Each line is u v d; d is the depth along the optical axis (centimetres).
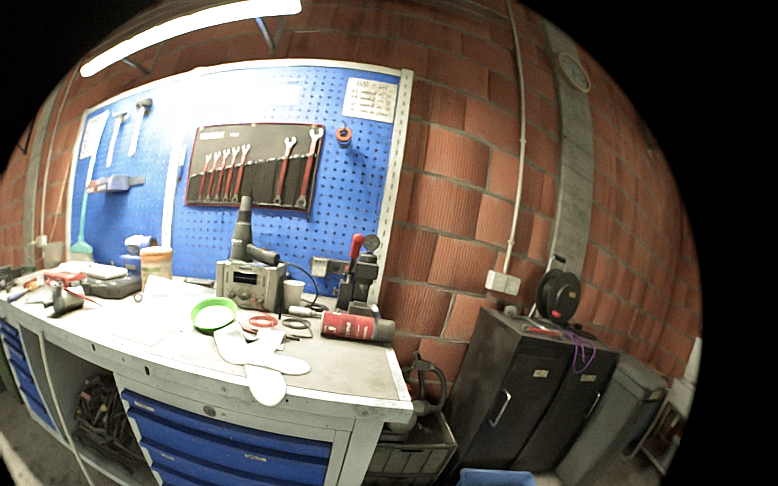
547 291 92.0
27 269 82.4
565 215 93.0
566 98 67.2
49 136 73.7
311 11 63.8
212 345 55.3
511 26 54.0
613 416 77.3
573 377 85.6
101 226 99.2
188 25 39.6
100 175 88.9
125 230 100.5
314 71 76.3
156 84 72.3
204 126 84.0
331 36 71.4
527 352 84.0
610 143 72.0
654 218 81.6
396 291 113.1
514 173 91.4
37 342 59.0
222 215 99.2
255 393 43.0
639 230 88.3
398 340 120.7
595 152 77.8
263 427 50.4
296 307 82.3
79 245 92.2
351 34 70.6
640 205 81.7
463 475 94.9
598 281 104.7
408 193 98.6
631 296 105.2
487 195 96.4
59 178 89.0
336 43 73.1
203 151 88.7
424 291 112.6
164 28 36.8
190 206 97.6
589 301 109.3
